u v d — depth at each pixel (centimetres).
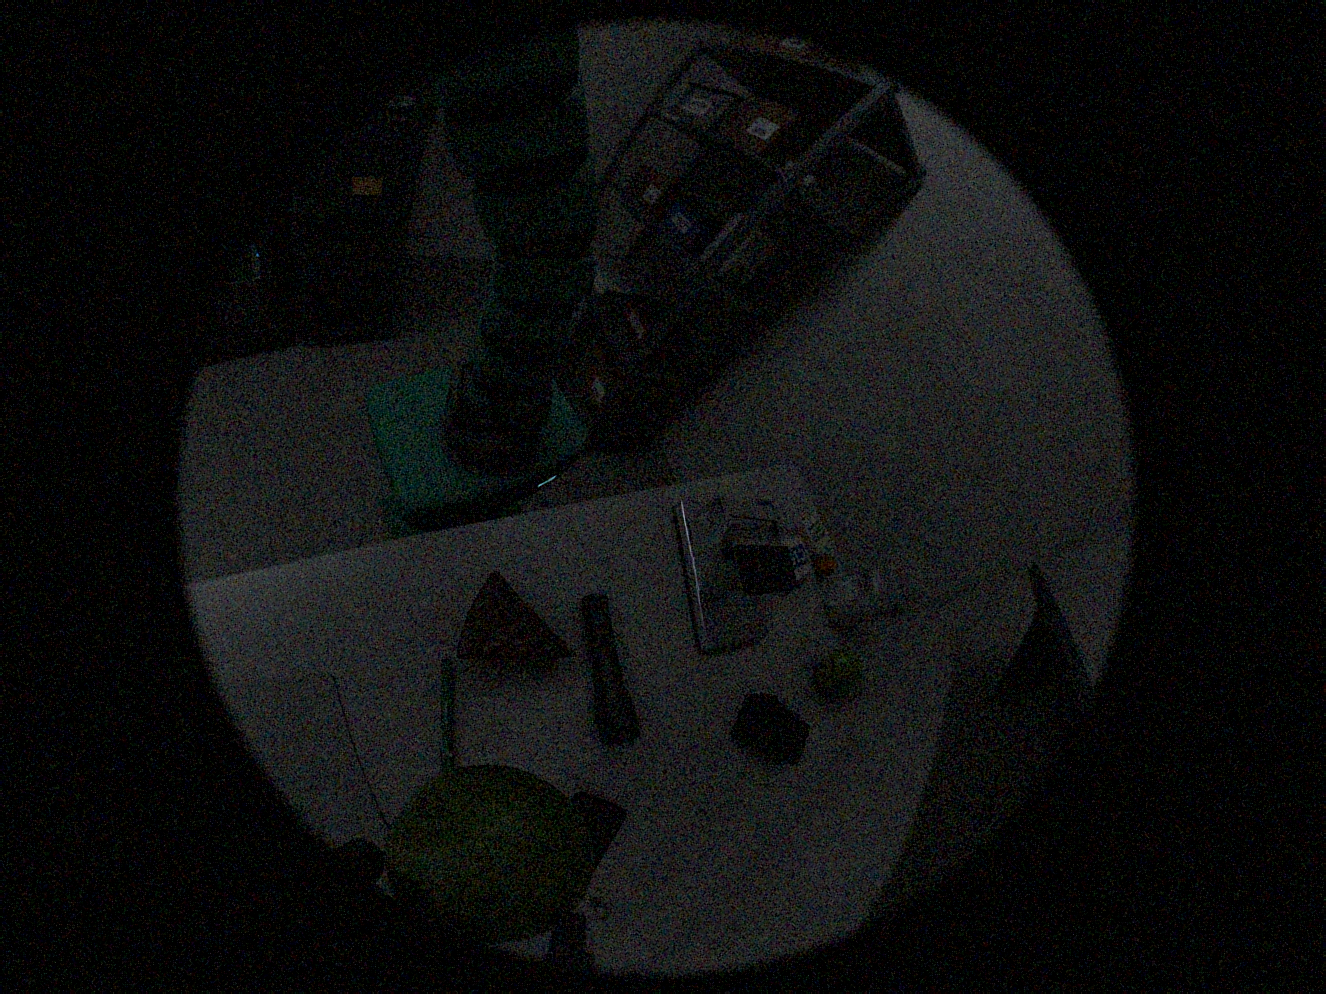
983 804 16.1
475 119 8.7
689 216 91.7
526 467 51.8
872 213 66.0
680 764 32.1
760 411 125.1
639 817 26.2
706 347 138.9
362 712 18.0
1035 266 36.5
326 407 89.7
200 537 40.4
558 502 137.4
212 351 46.3
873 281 79.1
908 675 57.4
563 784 24.8
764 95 67.2
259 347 68.6
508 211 16.2
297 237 46.5
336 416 91.8
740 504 43.4
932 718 39.3
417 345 126.2
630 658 35.9
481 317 32.3
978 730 28.5
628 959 13.2
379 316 109.4
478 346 31.0
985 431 64.0
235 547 51.0
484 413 40.3
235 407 59.7
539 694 28.6
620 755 29.4
